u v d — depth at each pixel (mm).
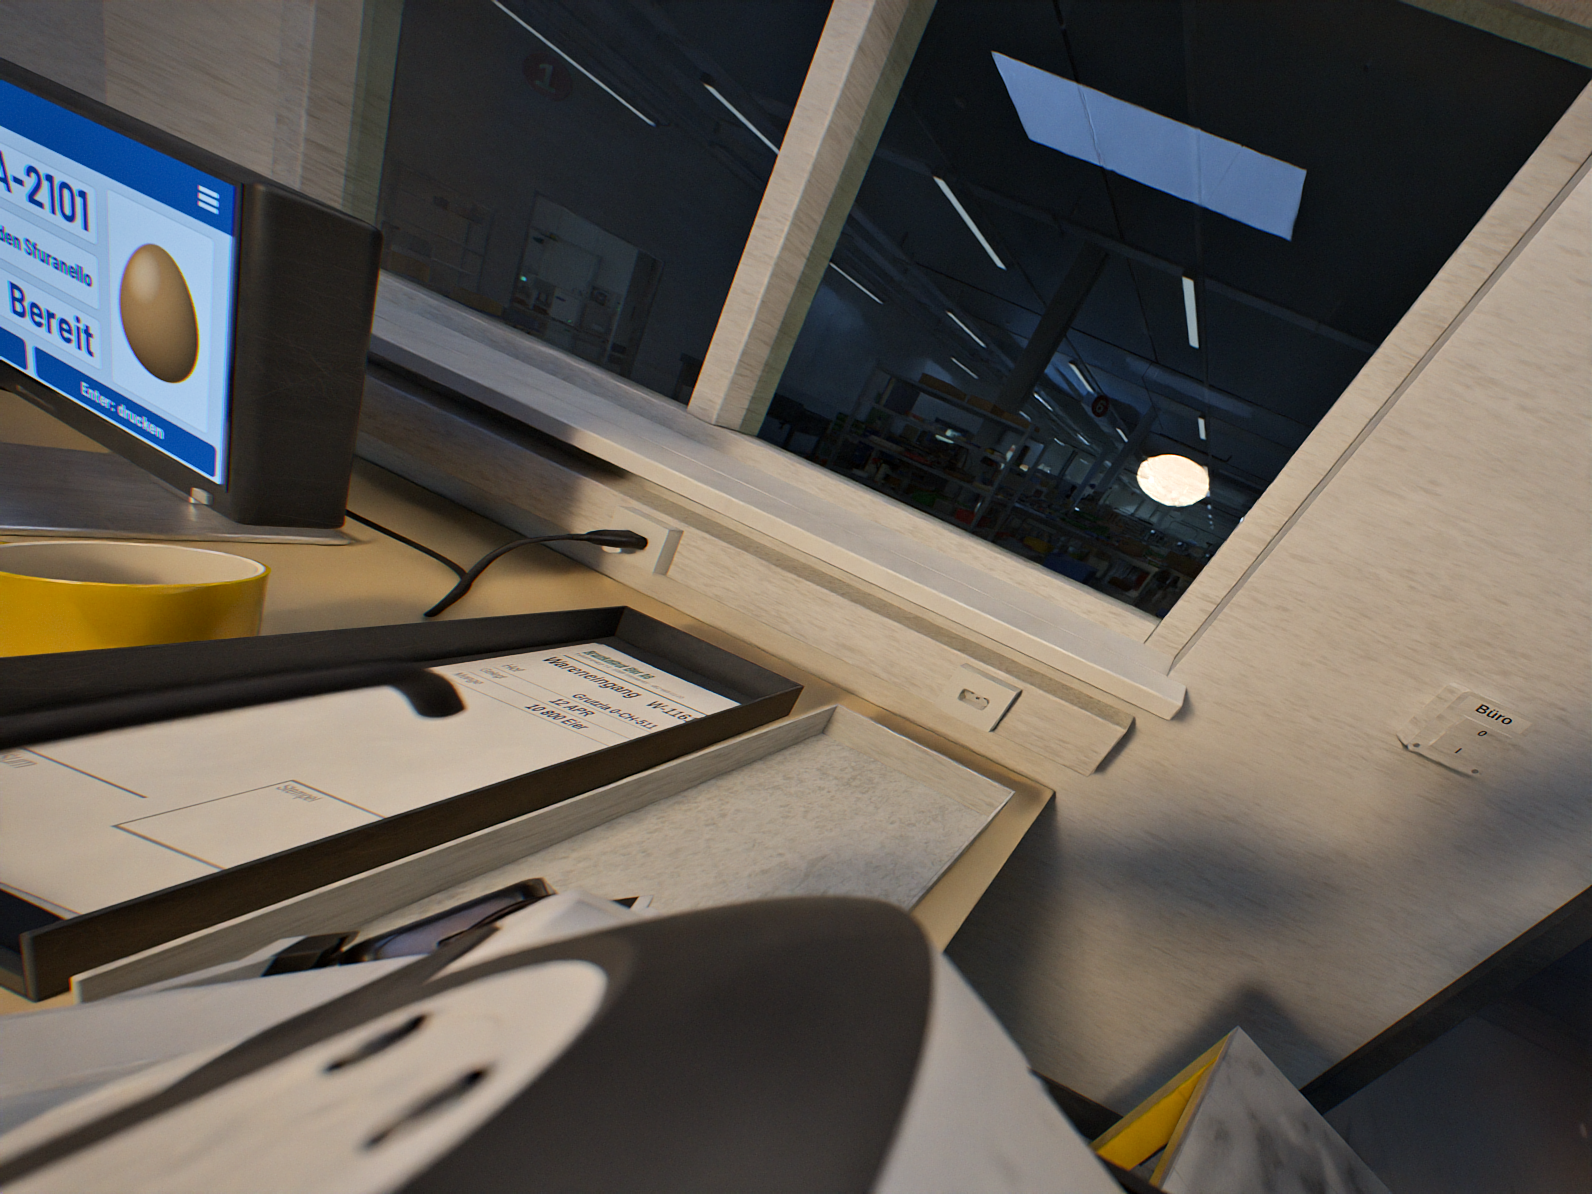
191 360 318
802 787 426
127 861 222
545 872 286
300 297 309
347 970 128
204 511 433
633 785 325
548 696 404
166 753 265
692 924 56
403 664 73
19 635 268
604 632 501
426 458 567
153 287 312
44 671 253
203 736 279
